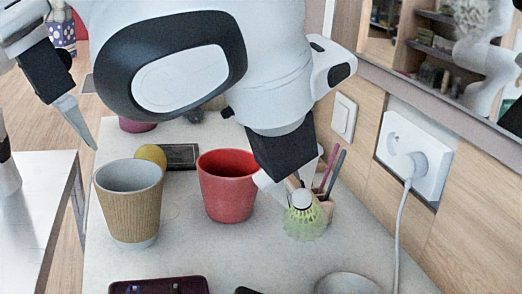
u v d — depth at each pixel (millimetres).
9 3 364
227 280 524
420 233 565
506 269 405
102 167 554
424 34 493
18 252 698
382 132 638
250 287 515
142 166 589
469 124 446
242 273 539
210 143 909
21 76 4282
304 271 551
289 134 396
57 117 3221
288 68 316
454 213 493
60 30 4757
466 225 472
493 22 379
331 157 643
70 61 453
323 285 516
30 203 853
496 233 422
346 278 533
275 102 332
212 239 601
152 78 257
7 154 856
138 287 450
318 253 589
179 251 569
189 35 250
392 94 594
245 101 335
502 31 369
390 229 640
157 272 524
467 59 425
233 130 986
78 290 1546
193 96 279
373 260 580
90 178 855
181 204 680
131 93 261
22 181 929
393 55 564
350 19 669
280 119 347
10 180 872
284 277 538
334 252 593
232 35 266
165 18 248
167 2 249
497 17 373
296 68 320
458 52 438
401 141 590
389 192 639
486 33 392
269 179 447
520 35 347
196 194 712
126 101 264
